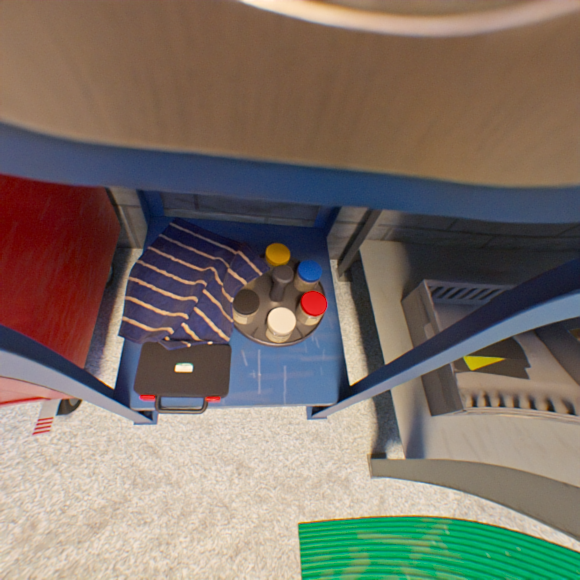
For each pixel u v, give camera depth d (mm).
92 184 113
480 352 791
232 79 53
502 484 431
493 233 1017
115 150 101
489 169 74
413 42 51
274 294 666
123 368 600
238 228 825
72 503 665
